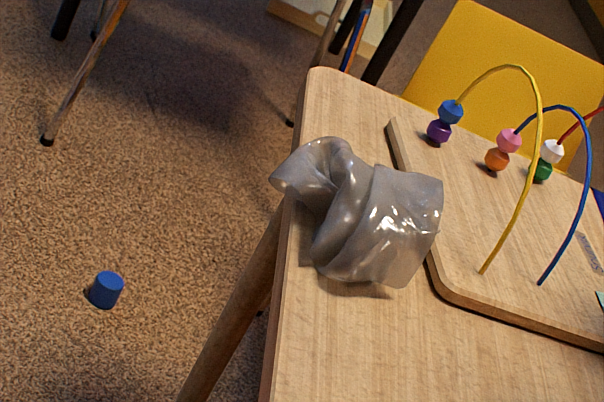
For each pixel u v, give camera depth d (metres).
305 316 0.691
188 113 2.027
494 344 0.771
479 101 1.397
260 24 2.591
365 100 1.047
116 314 1.440
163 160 1.838
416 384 0.684
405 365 0.697
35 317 1.358
